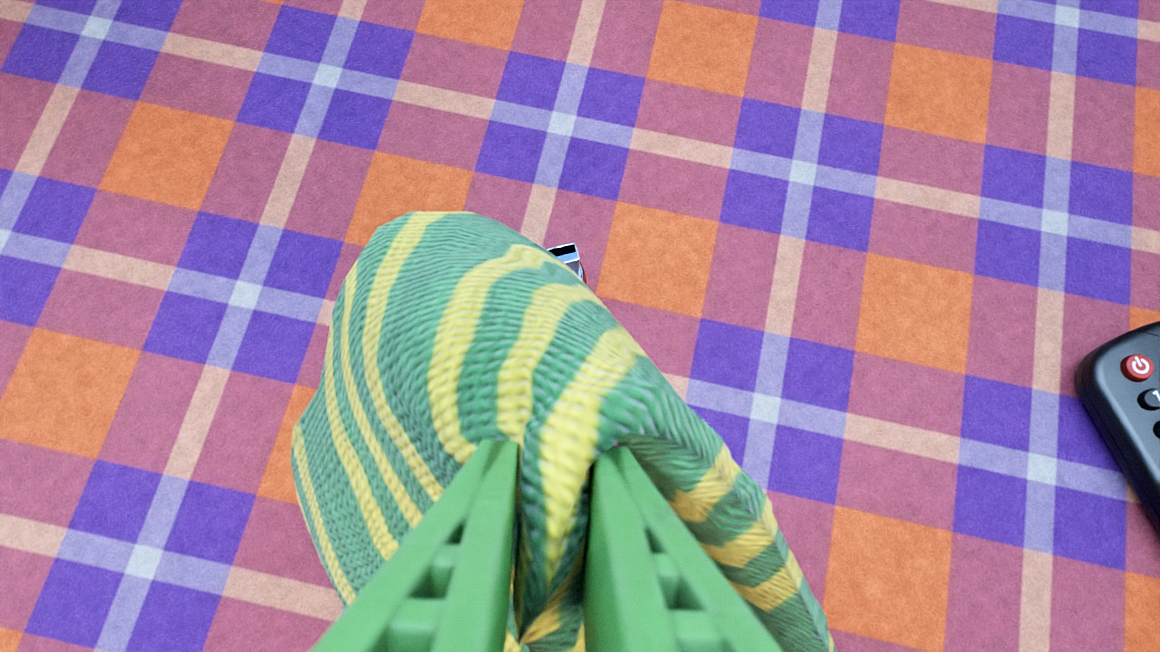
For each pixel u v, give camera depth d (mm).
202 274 305
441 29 340
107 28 337
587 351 98
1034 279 310
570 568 86
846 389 295
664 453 96
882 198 319
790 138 327
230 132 324
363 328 123
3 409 289
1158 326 284
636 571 62
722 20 343
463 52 337
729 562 127
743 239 313
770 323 303
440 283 114
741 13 345
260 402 291
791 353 299
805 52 339
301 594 271
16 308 300
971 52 340
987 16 346
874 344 301
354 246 310
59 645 266
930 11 346
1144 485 273
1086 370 284
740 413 292
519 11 343
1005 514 283
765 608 133
